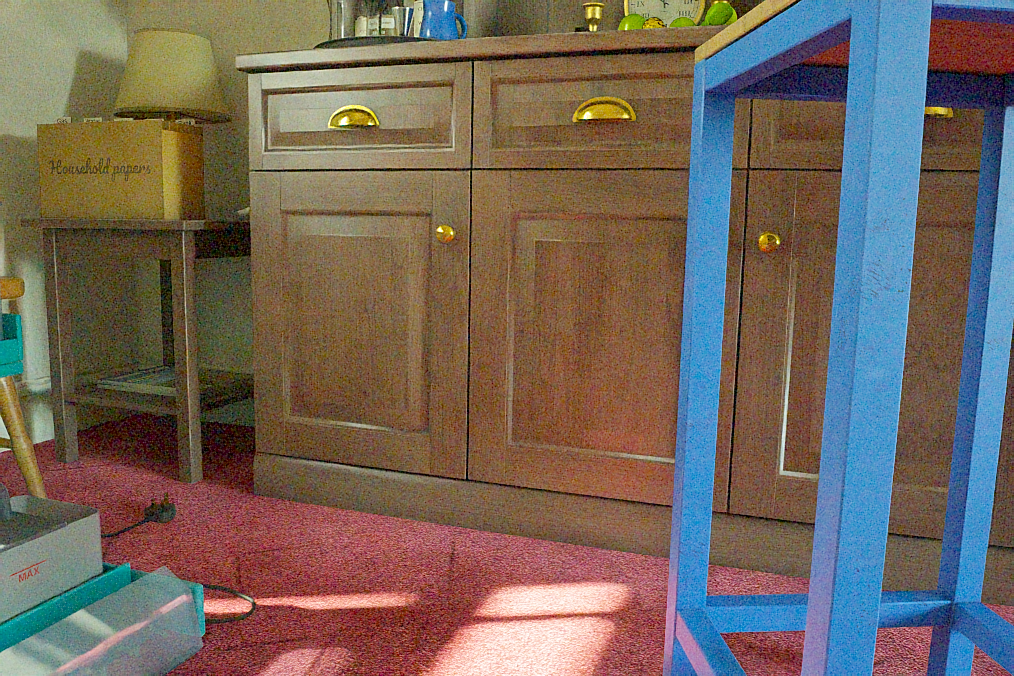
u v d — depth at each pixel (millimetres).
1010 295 869
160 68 1828
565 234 1357
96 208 1683
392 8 1512
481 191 1393
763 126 1229
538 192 1360
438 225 1427
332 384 1542
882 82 481
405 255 1457
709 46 795
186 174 1691
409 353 1480
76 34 1999
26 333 1927
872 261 496
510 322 1408
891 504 1236
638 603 1203
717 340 854
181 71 1843
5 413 1372
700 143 825
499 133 1377
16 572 913
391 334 1487
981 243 878
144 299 2245
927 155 1159
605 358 1359
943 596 931
